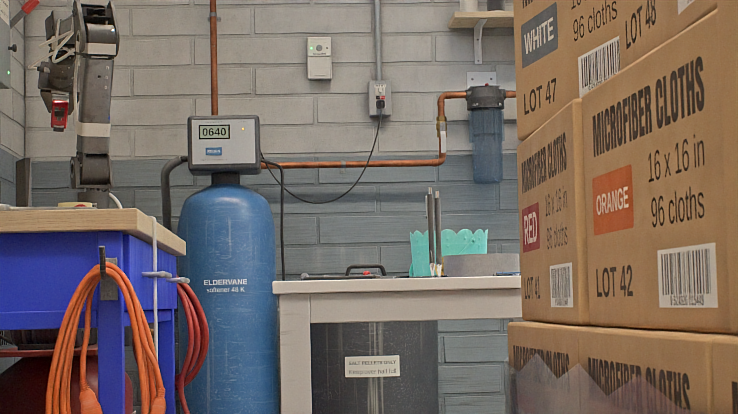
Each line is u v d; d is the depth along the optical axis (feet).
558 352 4.009
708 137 2.708
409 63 15.511
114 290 7.543
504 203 15.458
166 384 11.158
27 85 15.206
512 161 15.500
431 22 15.552
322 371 13.596
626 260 3.319
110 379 7.517
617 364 3.304
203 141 13.936
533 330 4.386
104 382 7.514
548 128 4.226
